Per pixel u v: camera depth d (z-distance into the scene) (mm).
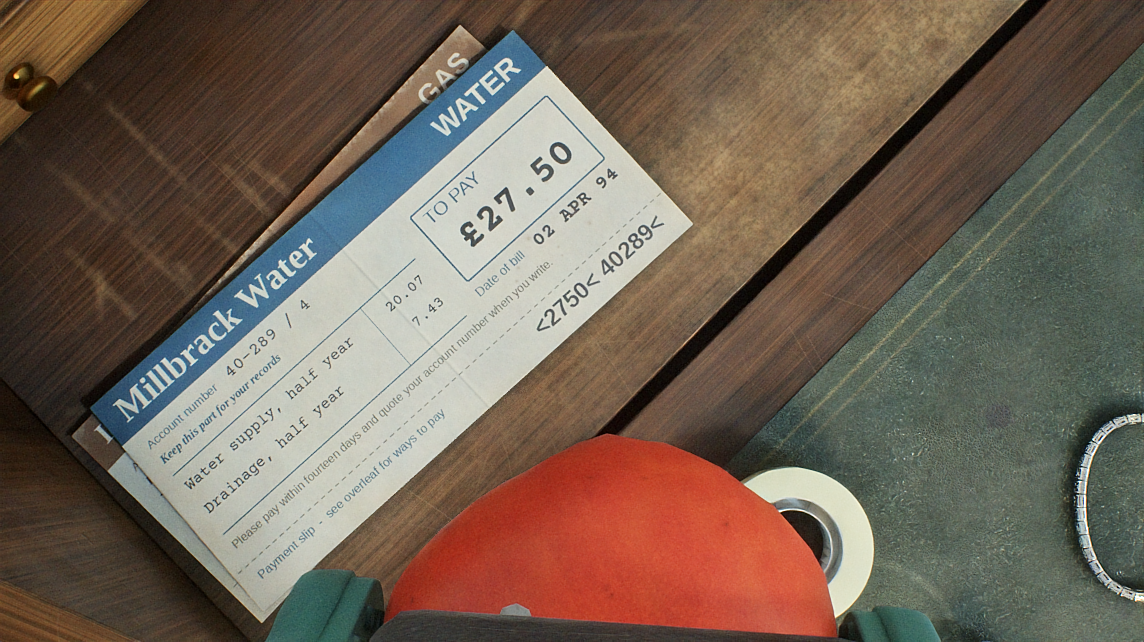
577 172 489
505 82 493
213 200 498
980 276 483
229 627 480
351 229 491
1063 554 473
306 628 155
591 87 496
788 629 153
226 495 484
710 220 489
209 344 490
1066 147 485
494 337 485
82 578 413
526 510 156
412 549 484
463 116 493
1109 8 489
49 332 497
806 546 168
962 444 478
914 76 490
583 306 485
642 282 488
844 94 491
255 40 503
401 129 493
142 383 490
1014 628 472
